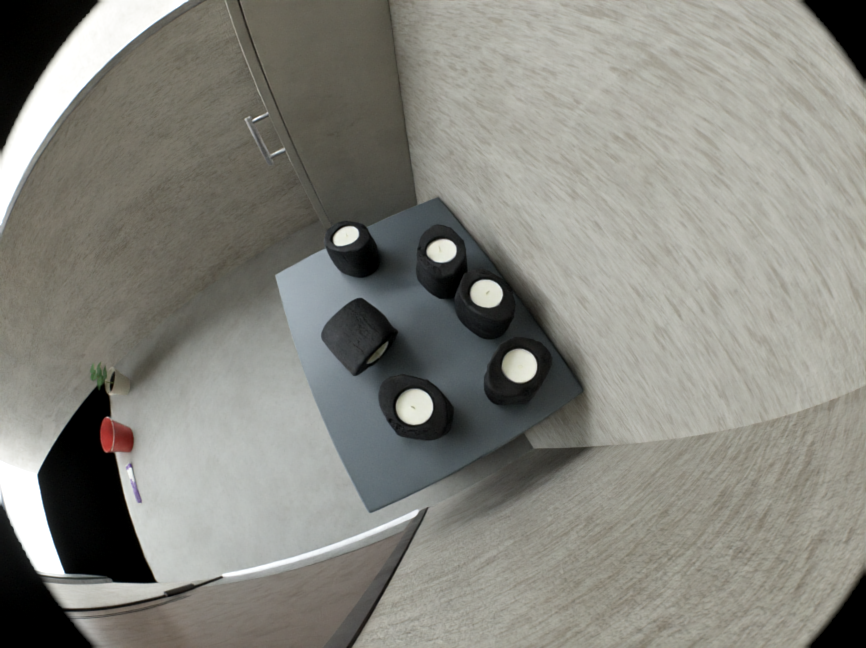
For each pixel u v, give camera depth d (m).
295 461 0.798
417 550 0.372
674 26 0.063
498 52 0.187
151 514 0.645
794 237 0.074
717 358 0.159
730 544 0.068
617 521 0.171
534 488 0.406
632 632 0.060
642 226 0.179
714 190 0.112
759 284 0.108
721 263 0.130
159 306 0.943
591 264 0.256
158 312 0.959
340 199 0.545
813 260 0.066
